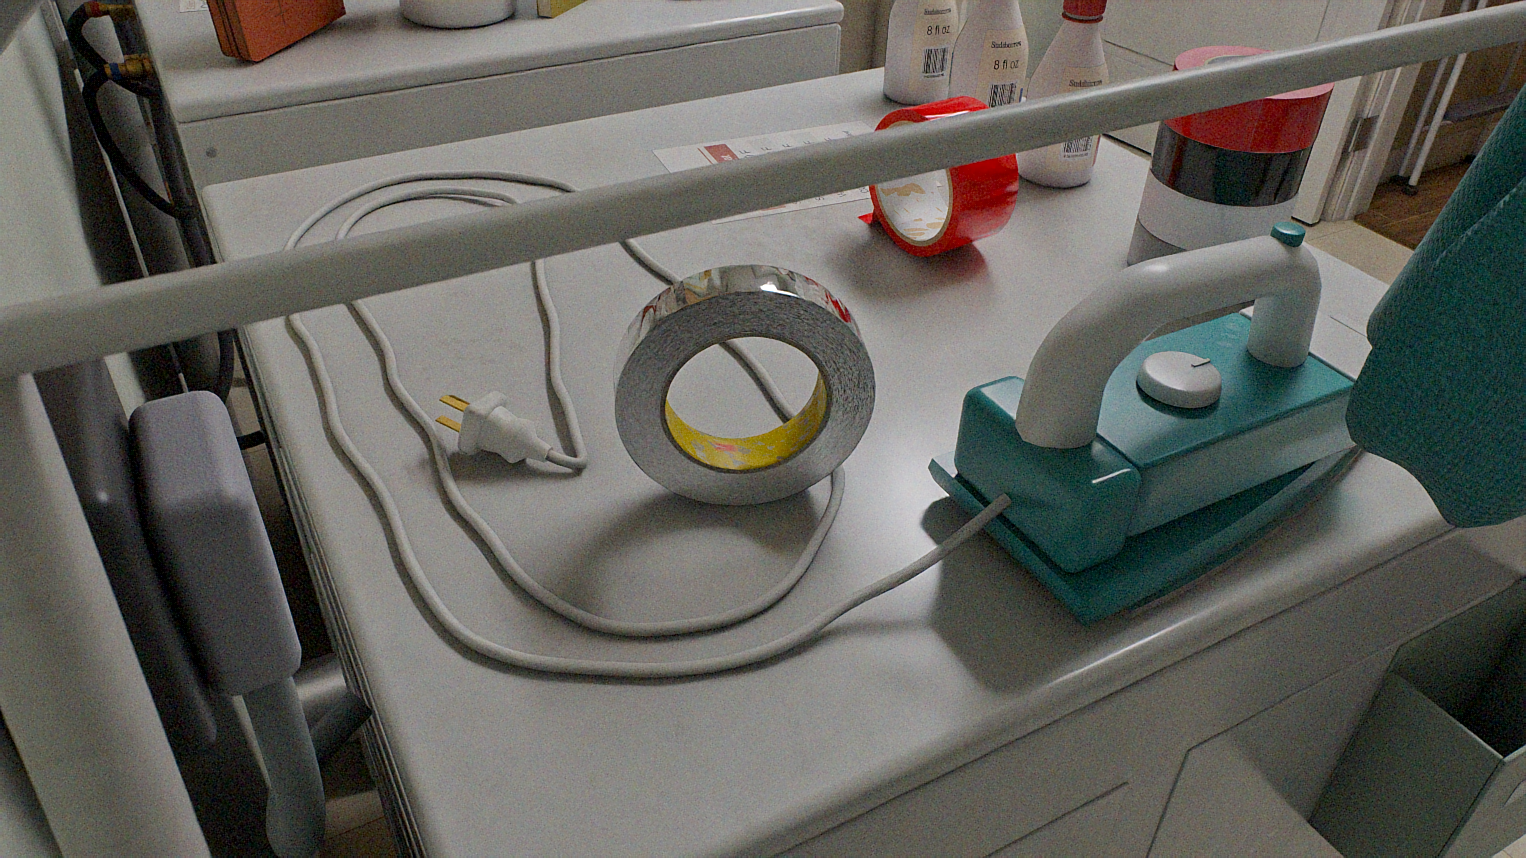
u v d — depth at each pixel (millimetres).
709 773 441
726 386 653
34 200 754
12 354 112
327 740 594
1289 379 541
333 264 124
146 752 129
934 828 484
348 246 126
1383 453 277
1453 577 631
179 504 330
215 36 1124
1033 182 882
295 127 1044
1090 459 483
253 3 1040
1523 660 737
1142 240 753
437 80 1085
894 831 468
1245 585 531
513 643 493
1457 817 641
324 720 601
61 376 343
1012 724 469
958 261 780
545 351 679
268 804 556
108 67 1478
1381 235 2999
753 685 476
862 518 563
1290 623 553
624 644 493
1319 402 531
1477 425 269
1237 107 666
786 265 771
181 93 1000
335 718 601
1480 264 250
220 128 1014
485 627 500
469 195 840
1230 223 705
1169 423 510
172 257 1756
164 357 1670
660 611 510
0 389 114
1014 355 686
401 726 456
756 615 509
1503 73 3287
